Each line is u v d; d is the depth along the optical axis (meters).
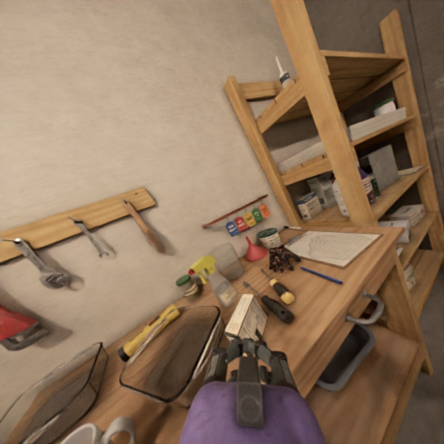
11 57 0.460
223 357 0.158
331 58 0.515
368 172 0.758
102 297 0.545
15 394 0.452
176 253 0.659
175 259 0.657
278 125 0.936
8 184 0.453
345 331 0.354
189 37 0.701
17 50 0.465
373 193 0.737
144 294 0.603
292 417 0.091
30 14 0.479
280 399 0.100
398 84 0.863
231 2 0.803
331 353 0.329
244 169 0.821
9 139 0.455
